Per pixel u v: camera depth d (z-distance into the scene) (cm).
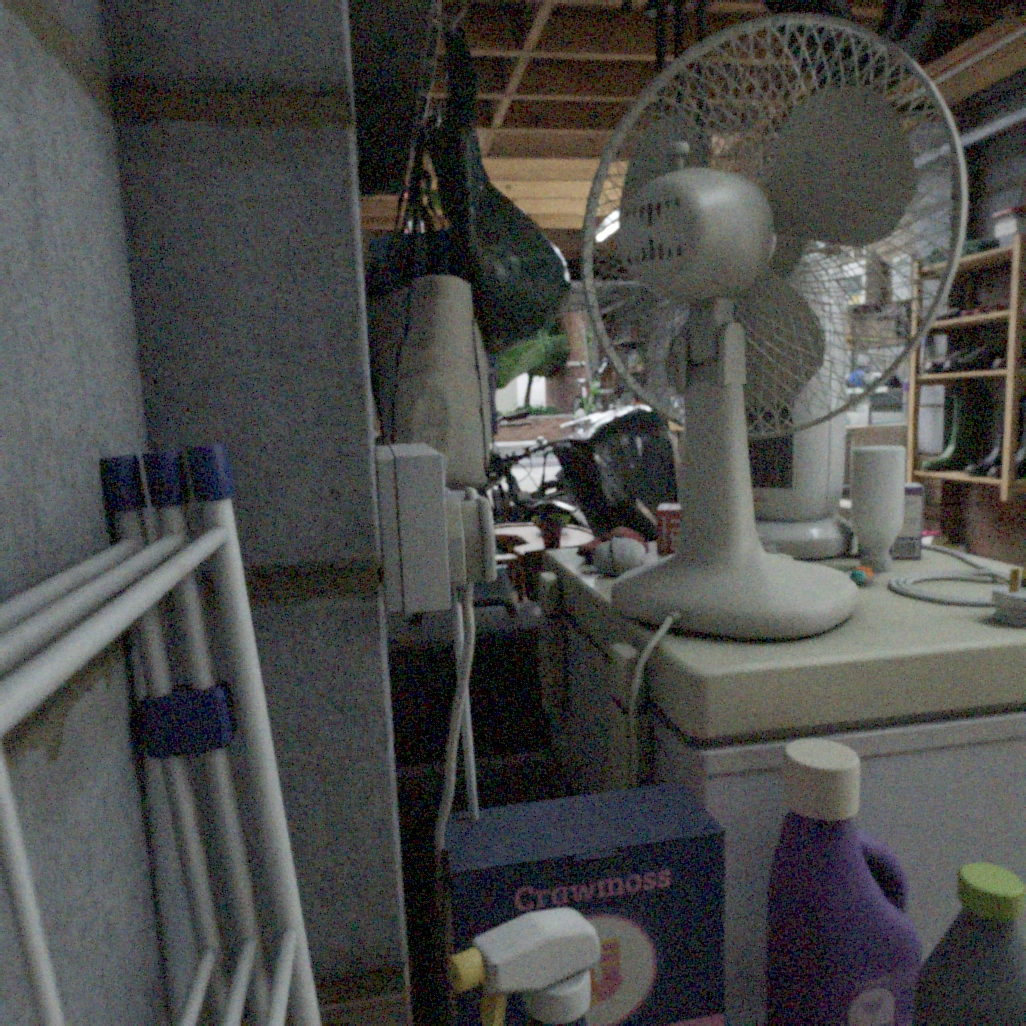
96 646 16.8
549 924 42.2
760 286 78.2
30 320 25.1
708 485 74.1
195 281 36.5
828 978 57.3
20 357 24.2
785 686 64.4
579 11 287.4
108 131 34.3
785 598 70.0
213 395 37.3
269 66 35.9
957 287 351.6
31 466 24.5
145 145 35.4
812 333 76.3
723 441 73.1
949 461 346.4
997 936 46.4
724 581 72.5
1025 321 294.0
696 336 73.2
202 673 32.3
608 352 90.1
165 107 35.5
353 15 114.4
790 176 68.9
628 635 78.0
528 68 325.2
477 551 45.5
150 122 35.3
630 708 69.0
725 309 72.8
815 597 70.8
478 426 143.4
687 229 63.7
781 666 64.3
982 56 269.4
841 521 105.9
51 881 24.0
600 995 53.6
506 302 152.4
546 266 154.7
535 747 128.9
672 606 73.3
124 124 35.1
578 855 51.8
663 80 79.8
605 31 289.9
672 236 64.4
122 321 34.5
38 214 26.2
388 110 151.1
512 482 295.2
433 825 126.6
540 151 407.9
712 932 54.8
